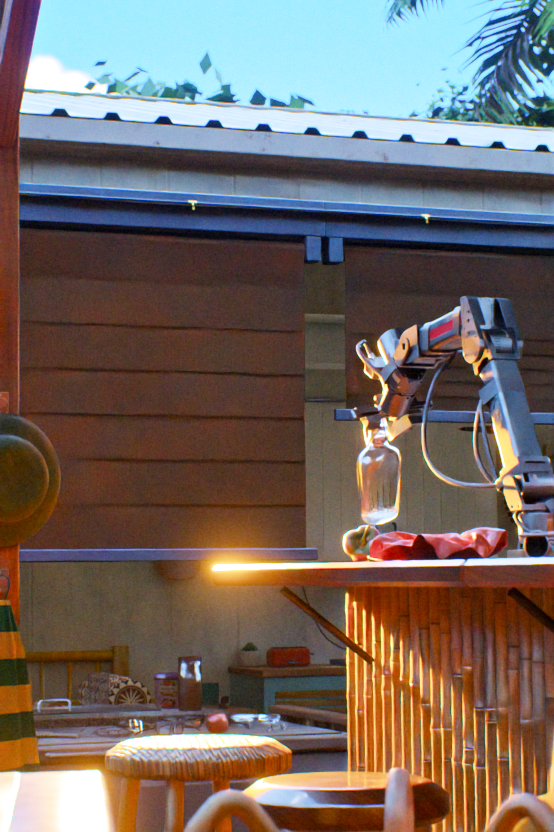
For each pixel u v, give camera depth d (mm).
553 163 9238
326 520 8706
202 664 8658
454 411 5914
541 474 3259
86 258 5546
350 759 4032
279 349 5731
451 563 3007
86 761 5362
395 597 3847
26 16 4071
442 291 5928
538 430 9328
